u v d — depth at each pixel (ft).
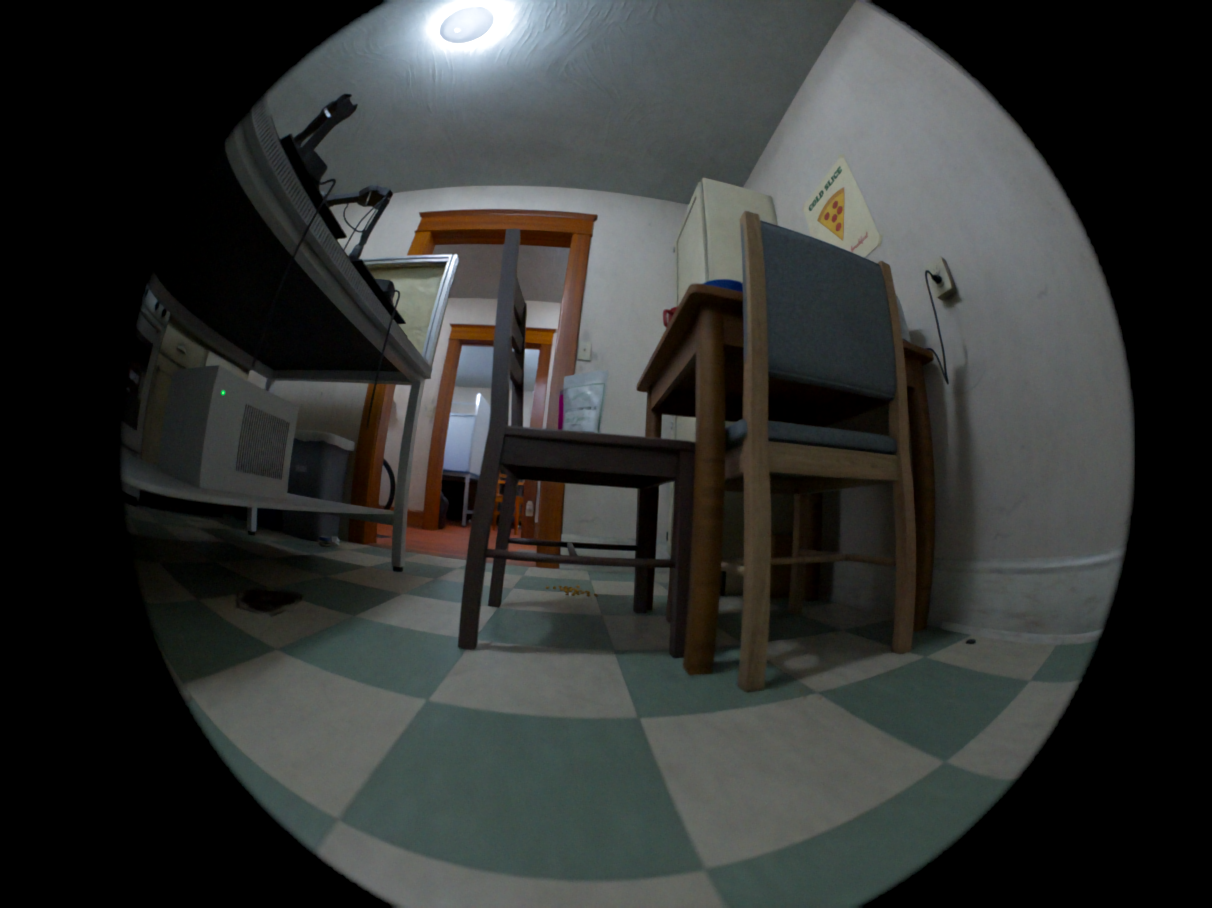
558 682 1.839
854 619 3.026
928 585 2.395
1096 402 0.870
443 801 0.707
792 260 2.241
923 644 2.002
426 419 11.741
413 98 4.265
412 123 4.954
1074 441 1.157
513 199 7.372
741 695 1.716
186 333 2.479
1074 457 1.155
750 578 1.931
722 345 2.401
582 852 0.601
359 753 0.782
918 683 1.428
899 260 3.046
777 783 0.908
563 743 1.222
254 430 2.100
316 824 0.284
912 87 1.737
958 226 2.096
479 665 1.908
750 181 6.782
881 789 0.687
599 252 7.417
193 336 2.709
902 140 2.414
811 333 2.239
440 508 11.955
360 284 2.454
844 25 1.984
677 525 2.523
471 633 2.153
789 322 2.216
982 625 1.806
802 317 2.234
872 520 3.532
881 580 3.181
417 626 2.354
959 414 2.436
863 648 2.207
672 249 7.702
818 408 4.359
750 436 2.113
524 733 1.258
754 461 2.072
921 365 2.732
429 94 4.297
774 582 4.342
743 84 4.383
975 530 2.156
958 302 2.330
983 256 1.894
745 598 1.953
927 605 2.368
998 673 1.106
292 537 4.610
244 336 2.873
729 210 5.618
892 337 2.357
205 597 1.194
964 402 2.374
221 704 0.462
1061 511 1.255
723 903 0.355
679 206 7.980
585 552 6.368
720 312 2.443
